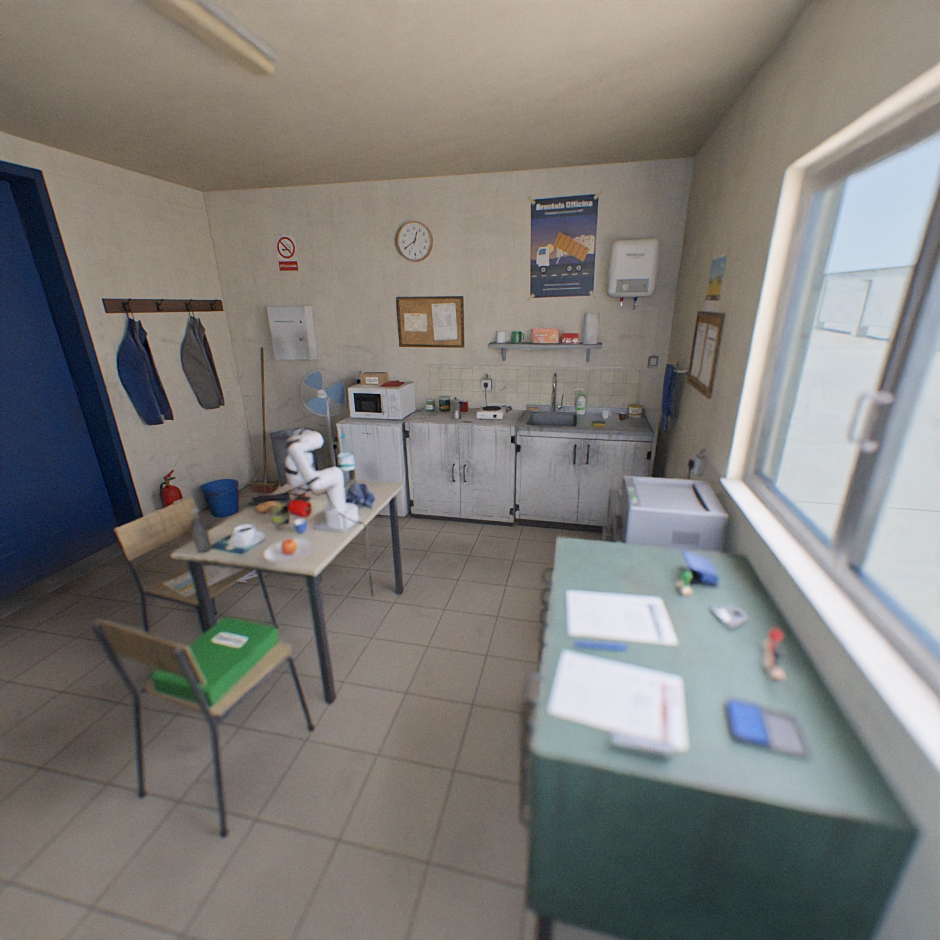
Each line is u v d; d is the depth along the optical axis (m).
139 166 3.331
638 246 3.222
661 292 3.547
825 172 1.514
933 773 0.846
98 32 1.715
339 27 1.680
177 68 1.966
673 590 1.566
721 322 2.265
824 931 0.996
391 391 3.797
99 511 3.534
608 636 1.347
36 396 3.084
